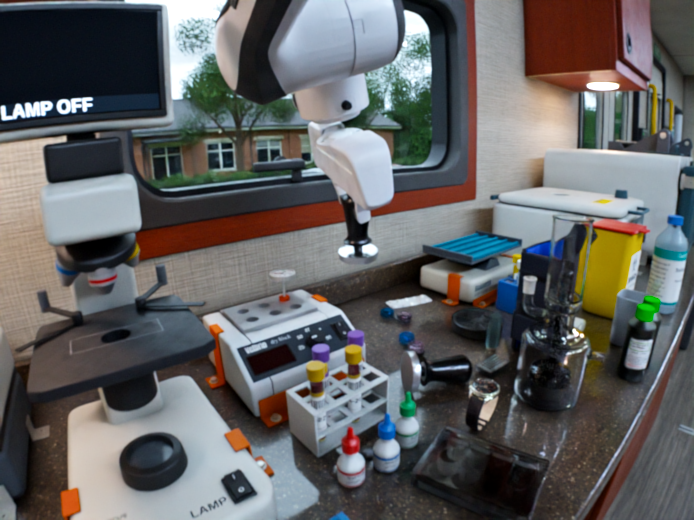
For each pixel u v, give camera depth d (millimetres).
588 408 455
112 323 318
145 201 580
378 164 423
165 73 274
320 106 430
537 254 558
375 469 397
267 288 759
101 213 239
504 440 422
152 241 603
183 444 367
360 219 520
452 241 936
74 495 284
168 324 317
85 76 238
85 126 248
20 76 210
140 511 280
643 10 1031
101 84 246
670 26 2084
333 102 426
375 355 638
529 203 940
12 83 208
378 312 804
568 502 321
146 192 579
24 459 352
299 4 221
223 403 519
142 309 349
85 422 388
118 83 253
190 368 607
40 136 232
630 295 604
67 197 224
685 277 882
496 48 1061
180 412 419
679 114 2983
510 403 488
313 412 406
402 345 665
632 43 965
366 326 743
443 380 527
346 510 345
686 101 3478
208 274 680
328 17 297
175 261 638
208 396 534
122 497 293
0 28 194
